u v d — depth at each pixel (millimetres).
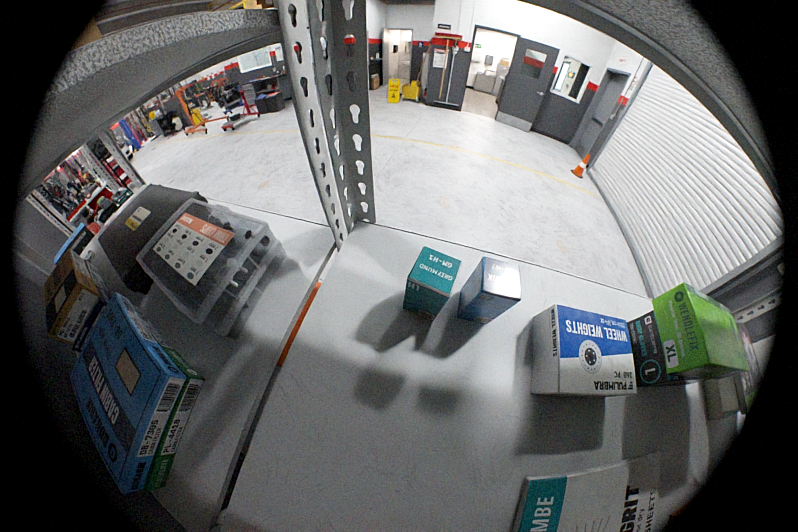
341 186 265
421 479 141
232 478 255
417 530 103
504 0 1998
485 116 4261
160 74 99
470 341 236
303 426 169
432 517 113
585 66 2885
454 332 243
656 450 95
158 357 159
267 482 122
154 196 366
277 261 330
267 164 2568
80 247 319
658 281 1342
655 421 127
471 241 1799
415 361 222
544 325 218
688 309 120
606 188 2466
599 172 2651
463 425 177
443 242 329
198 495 99
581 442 144
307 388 195
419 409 189
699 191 845
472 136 3299
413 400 195
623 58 1610
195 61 130
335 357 220
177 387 157
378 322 249
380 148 2794
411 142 2956
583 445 141
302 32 126
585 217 2156
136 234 280
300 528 94
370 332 241
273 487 120
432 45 3184
